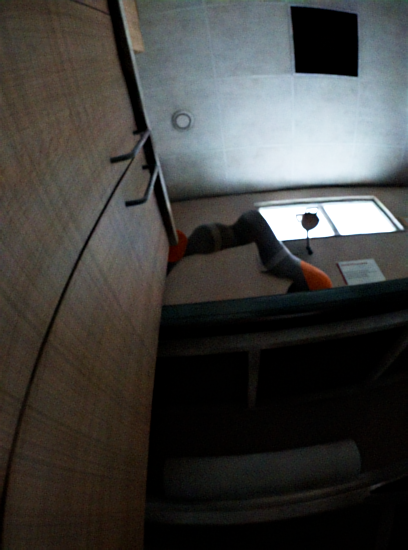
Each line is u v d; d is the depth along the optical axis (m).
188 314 0.632
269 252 1.165
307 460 0.516
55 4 0.171
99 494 0.207
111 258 0.349
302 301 0.607
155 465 0.930
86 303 0.271
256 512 0.344
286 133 1.962
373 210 2.054
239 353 0.699
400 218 1.825
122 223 0.401
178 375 0.804
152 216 0.588
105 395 0.278
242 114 1.866
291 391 0.948
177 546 0.656
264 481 0.499
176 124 1.927
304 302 0.604
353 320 0.592
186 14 1.295
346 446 0.521
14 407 0.141
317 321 0.599
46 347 0.193
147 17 1.296
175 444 0.992
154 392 0.925
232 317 0.615
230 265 1.727
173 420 1.074
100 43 0.306
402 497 0.184
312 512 0.322
